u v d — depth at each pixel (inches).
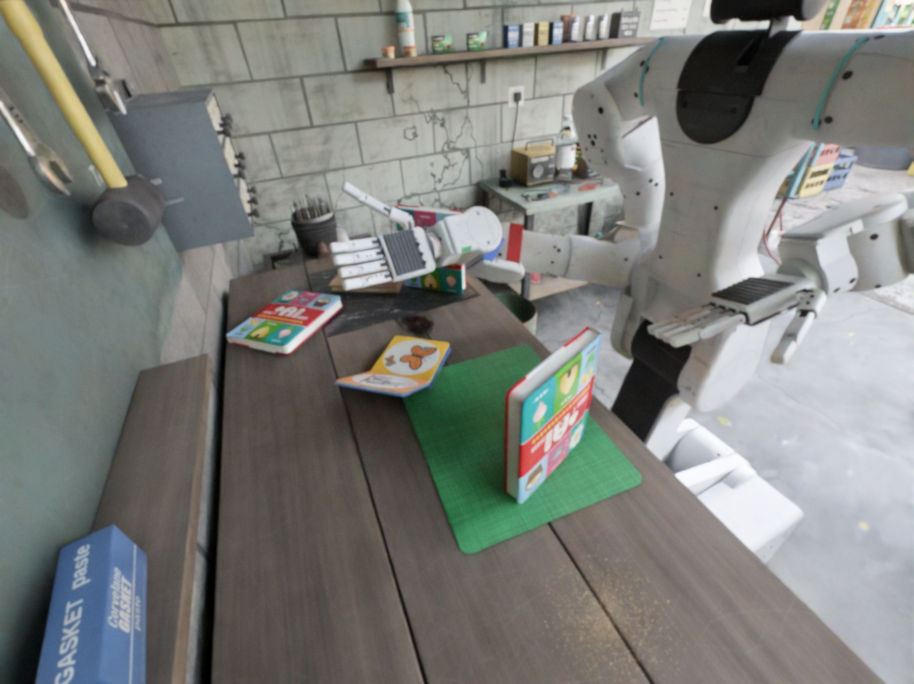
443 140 77.64
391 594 19.06
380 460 25.09
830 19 99.99
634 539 20.46
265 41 59.92
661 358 30.26
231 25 57.61
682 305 28.51
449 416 27.52
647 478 23.12
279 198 71.95
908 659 42.37
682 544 20.14
